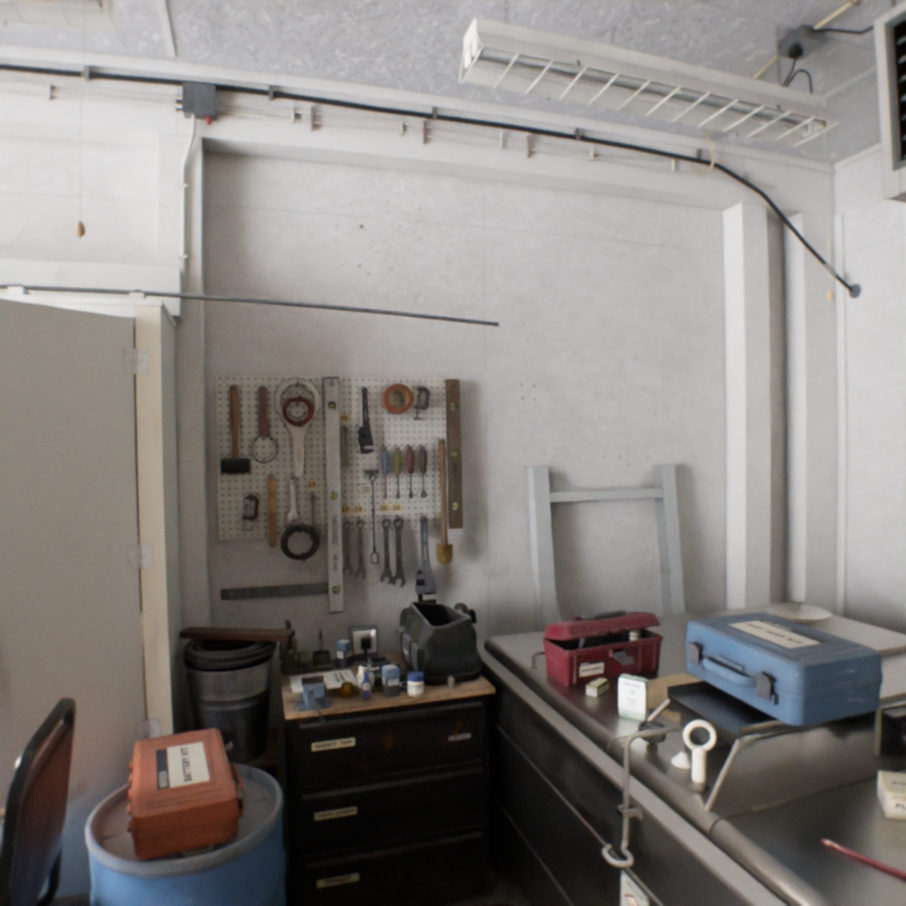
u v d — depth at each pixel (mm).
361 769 1975
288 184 2446
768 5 1915
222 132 2252
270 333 2439
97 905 1459
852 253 3005
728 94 1848
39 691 1620
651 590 2953
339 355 2517
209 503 2385
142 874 1388
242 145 2312
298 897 1923
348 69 2280
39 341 1625
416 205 2596
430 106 2470
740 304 2947
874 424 2924
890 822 1115
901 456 2796
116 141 2238
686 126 2720
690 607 3019
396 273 2577
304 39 2094
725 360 3052
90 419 1739
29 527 1606
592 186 2748
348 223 2517
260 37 2074
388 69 2286
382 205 2555
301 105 2331
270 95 2273
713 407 3036
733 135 2795
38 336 1622
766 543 2988
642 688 1593
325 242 2492
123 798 1701
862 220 2944
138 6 1886
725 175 2887
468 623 2140
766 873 1019
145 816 1390
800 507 3088
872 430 2935
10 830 1013
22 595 1590
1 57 2025
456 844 2041
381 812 1996
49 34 1991
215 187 2369
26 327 1597
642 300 2912
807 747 1423
